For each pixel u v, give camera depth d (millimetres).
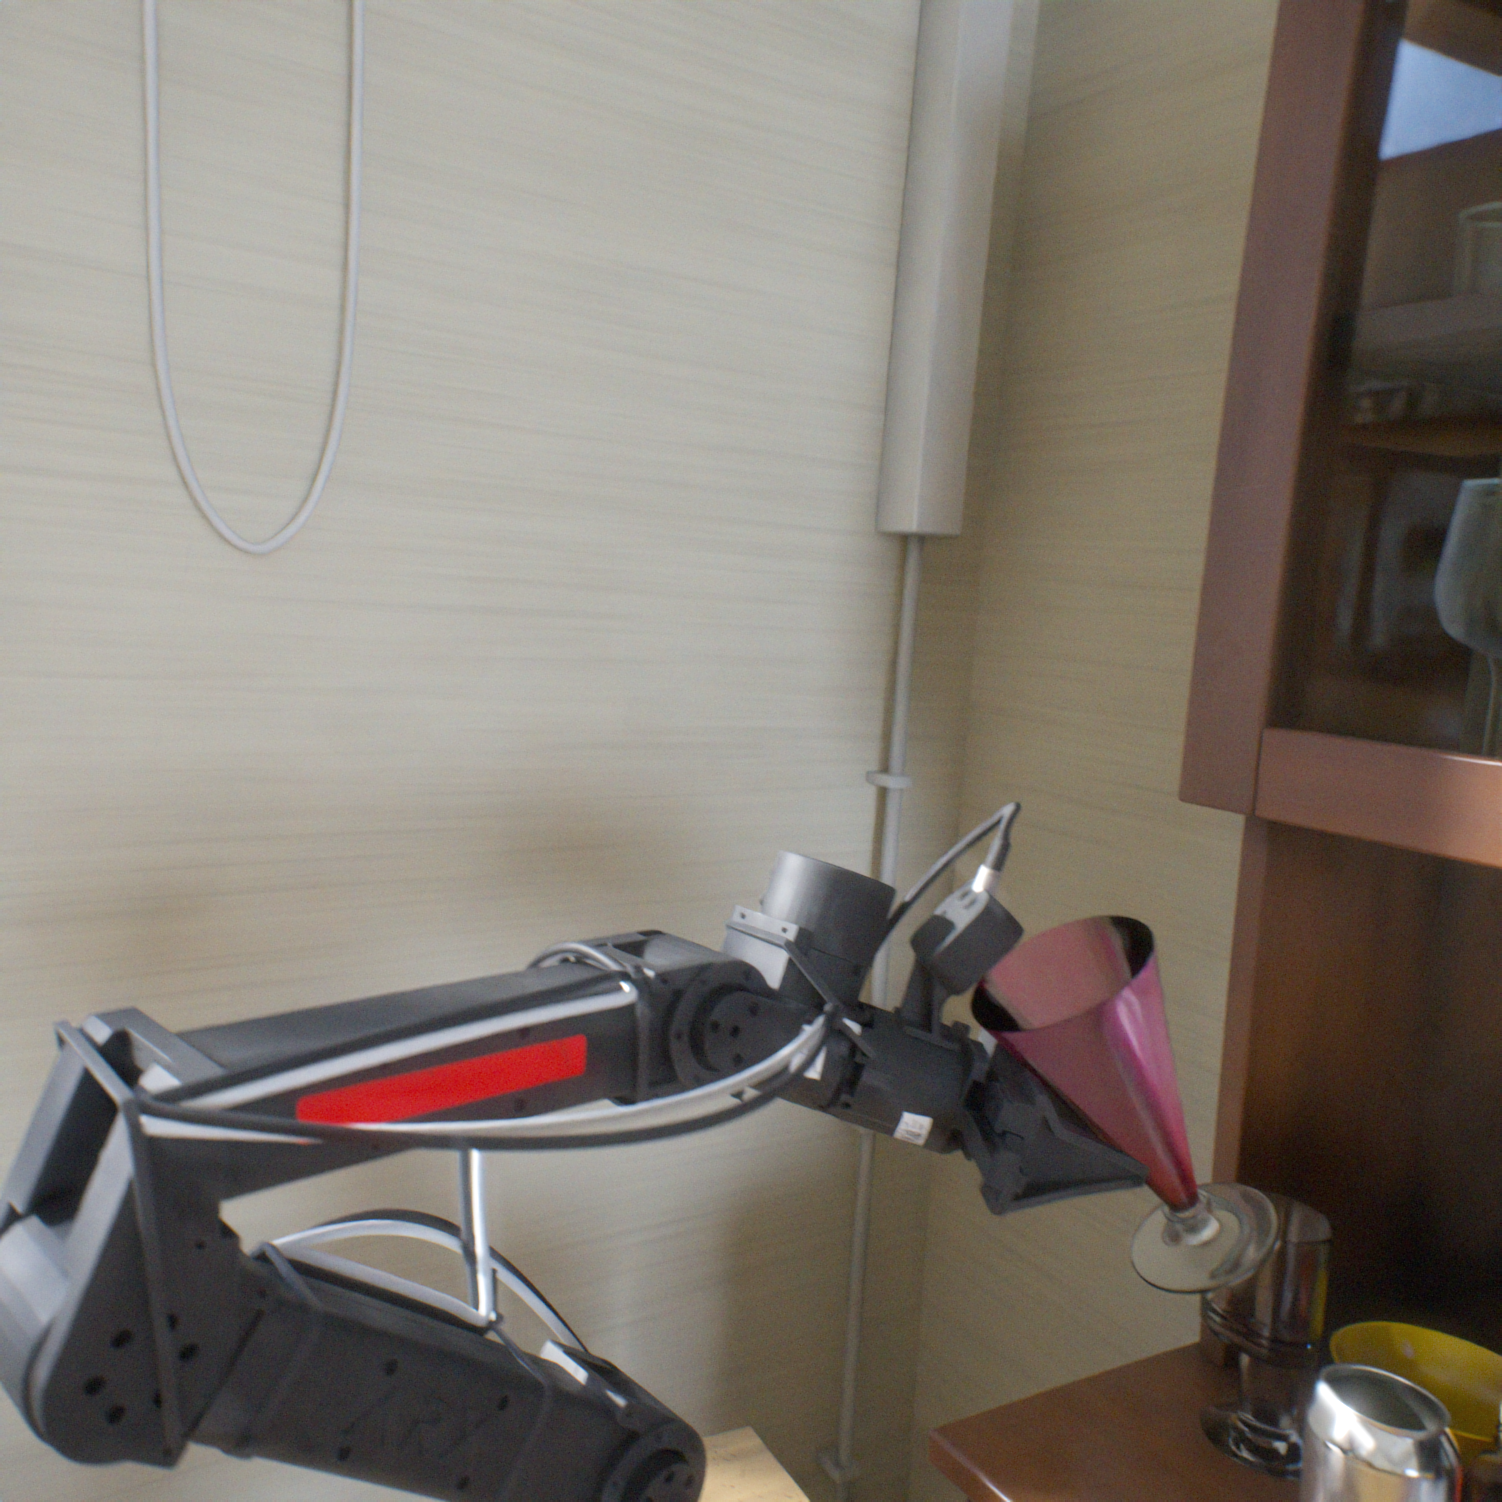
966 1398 1493
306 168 1064
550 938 1250
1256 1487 844
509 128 1142
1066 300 1376
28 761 1013
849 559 1376
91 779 1035
